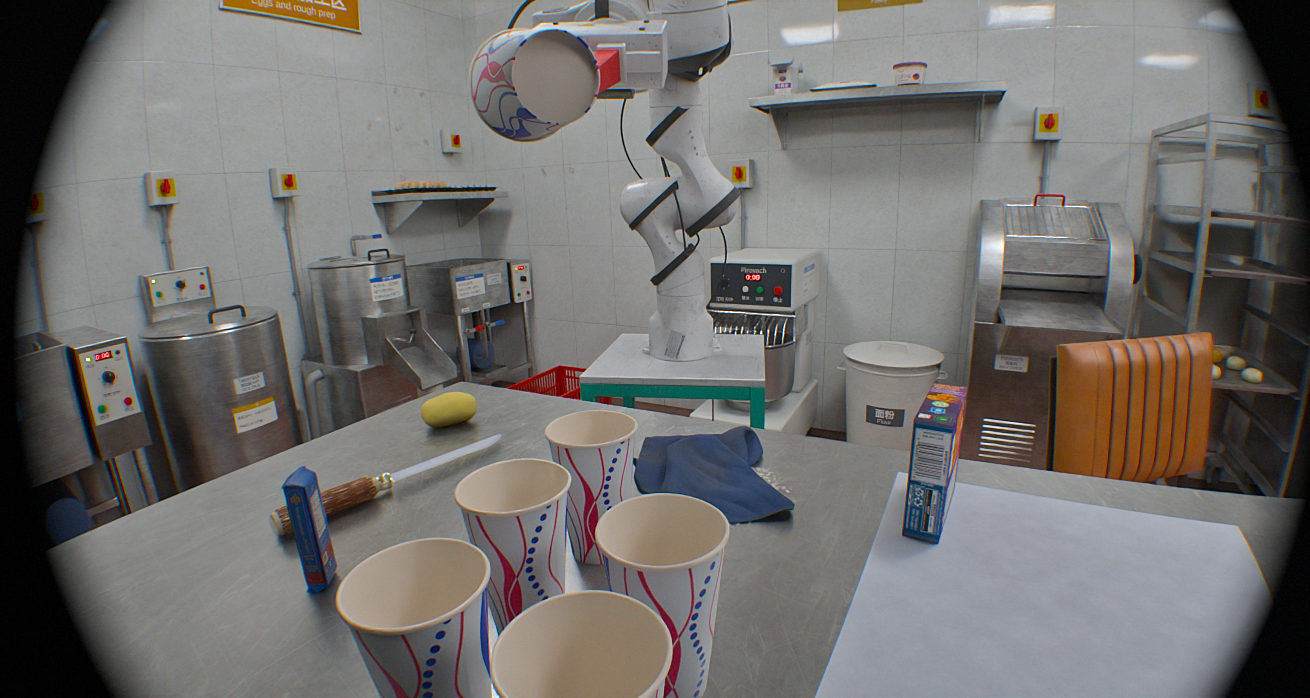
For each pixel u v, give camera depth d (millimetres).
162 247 2020
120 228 1868
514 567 416
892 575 519
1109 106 2013
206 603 481
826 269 2677
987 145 2253
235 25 2148
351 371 2391
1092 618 437
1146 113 1957
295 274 2529
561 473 466
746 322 2265
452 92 3282
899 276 2537
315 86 2526
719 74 2685
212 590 500
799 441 818
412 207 2869
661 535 422
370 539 598
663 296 1238
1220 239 1929
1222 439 1993
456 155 3365
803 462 753
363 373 2394
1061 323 1714
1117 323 1629
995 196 2285
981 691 381
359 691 396
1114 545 531
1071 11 1989
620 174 3049
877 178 2482
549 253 3386
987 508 621
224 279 2259
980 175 2292
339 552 573
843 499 658
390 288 2498
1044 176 2160
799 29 2474
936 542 561
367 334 2433
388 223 2980
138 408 1570
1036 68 2100
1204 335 1136
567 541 593
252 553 564
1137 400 1097
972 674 397
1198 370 1115
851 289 2646
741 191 2730
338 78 2627
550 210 3310
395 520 636
